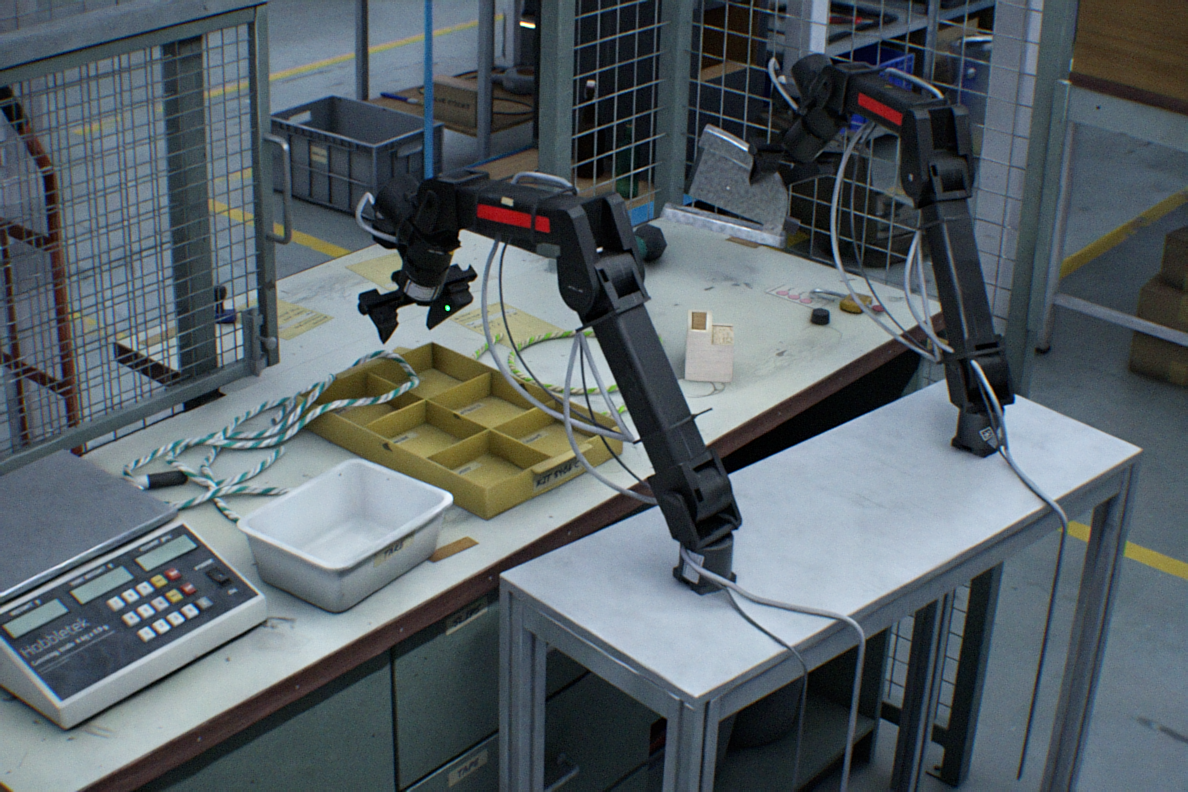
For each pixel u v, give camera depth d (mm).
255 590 1993
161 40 2228
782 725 3161
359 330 2737
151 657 1873
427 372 2603
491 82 6338
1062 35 2630
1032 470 2375
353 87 6997
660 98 3167
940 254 2405
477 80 6356
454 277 2366
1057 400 4673
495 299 2856
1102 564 2492
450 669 2169
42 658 1824
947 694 3478
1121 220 5929
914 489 2321
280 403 2500
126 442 2390
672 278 2954
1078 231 5816
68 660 1833
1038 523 2299
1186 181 6334
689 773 1946
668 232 3141
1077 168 6402
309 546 2158
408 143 5685
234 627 1963
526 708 2166
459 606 2117
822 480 2337
